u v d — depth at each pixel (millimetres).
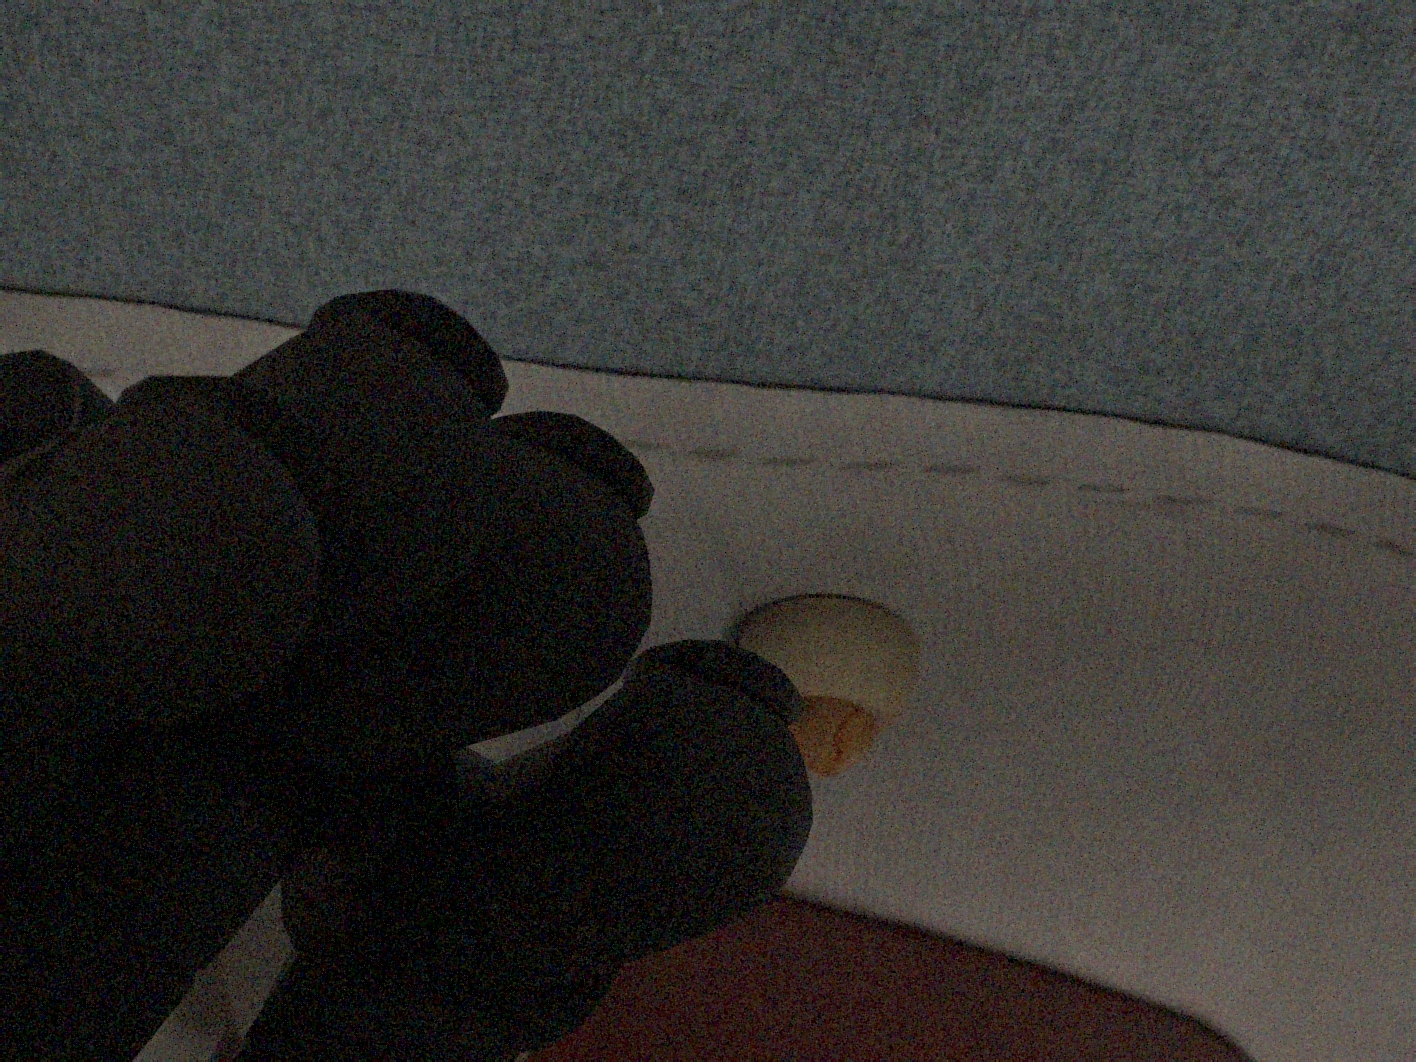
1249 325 351
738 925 494
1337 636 415
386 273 353
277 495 103
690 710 141
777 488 389
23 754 124
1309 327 351
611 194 336
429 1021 147
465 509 118
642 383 368
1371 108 314
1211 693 433
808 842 489
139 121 329
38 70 322
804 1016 484
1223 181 327
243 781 140
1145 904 503
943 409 369
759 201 335
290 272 354
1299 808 466
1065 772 459
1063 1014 518
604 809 140
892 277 347
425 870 145
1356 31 303
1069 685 433
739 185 333
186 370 373
